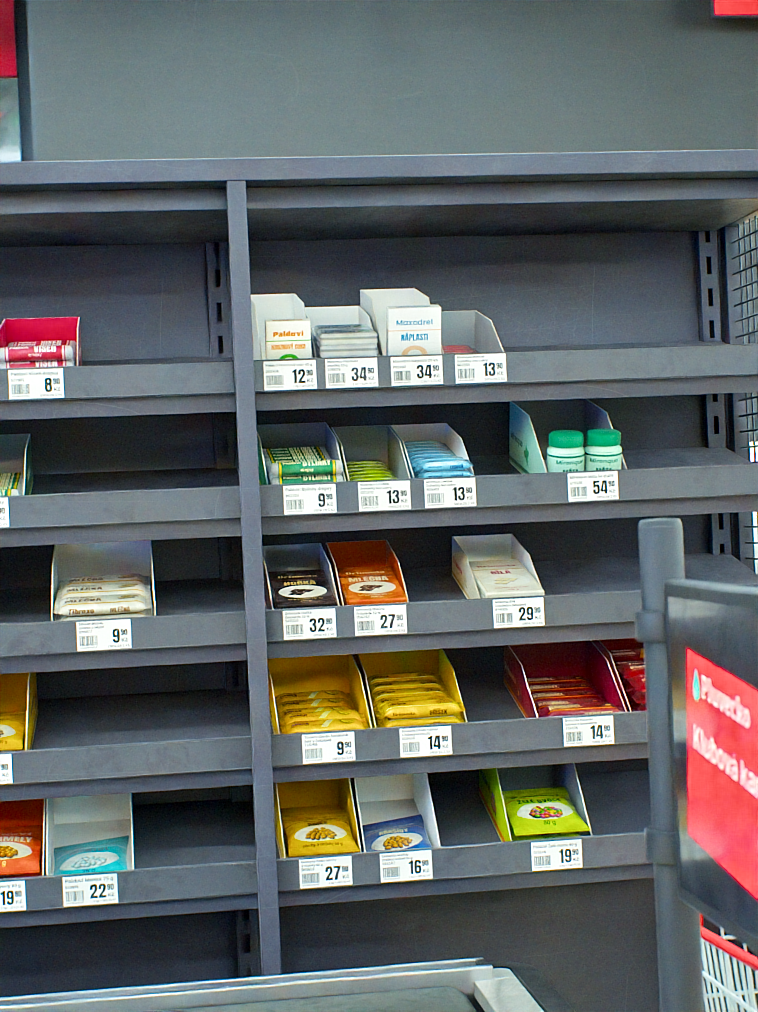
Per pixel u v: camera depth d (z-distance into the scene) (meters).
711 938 1.935
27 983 2.493
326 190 2.278
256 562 2.215
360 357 2.263
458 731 2.277
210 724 2.390
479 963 2.188
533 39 4.701
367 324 2.405
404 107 4.649
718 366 2.332
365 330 2.300
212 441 2.538
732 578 2.501
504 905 2.592
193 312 2.536
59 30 4.523
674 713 1.560
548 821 2.326
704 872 1.494
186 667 2.529
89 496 2.213
